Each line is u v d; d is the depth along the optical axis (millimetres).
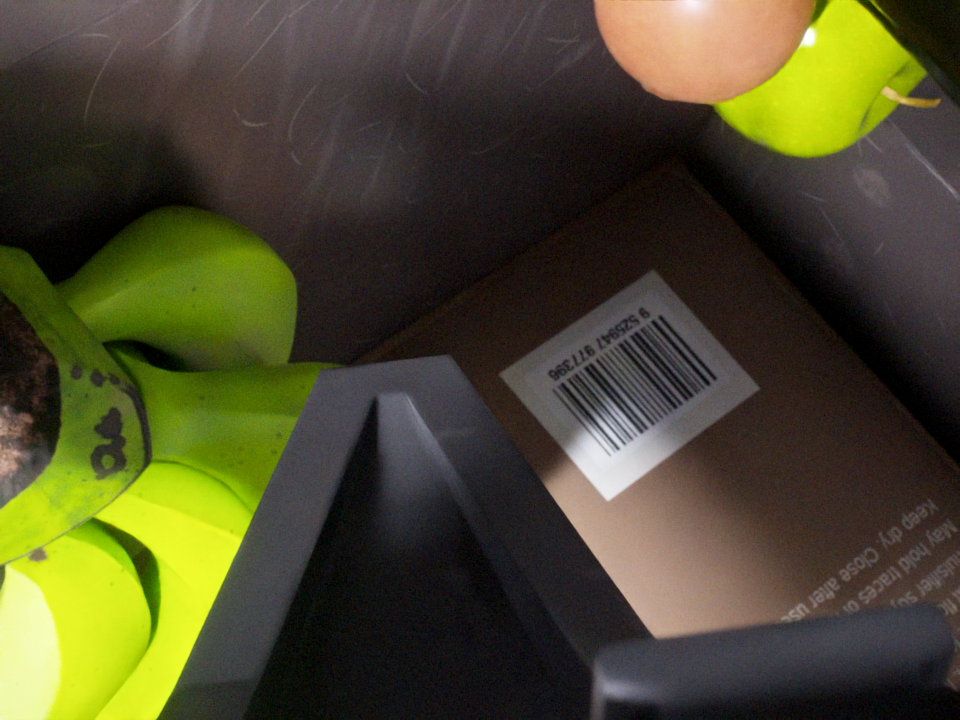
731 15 547
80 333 453
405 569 146
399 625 142
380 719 136
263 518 145
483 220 714
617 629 132
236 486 487
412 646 141
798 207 793
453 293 761
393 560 147
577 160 734
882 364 803
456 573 146
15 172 449
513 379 753
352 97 546
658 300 783
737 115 626
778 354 785
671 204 805
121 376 452
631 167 790
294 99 521
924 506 769
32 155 449
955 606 752
